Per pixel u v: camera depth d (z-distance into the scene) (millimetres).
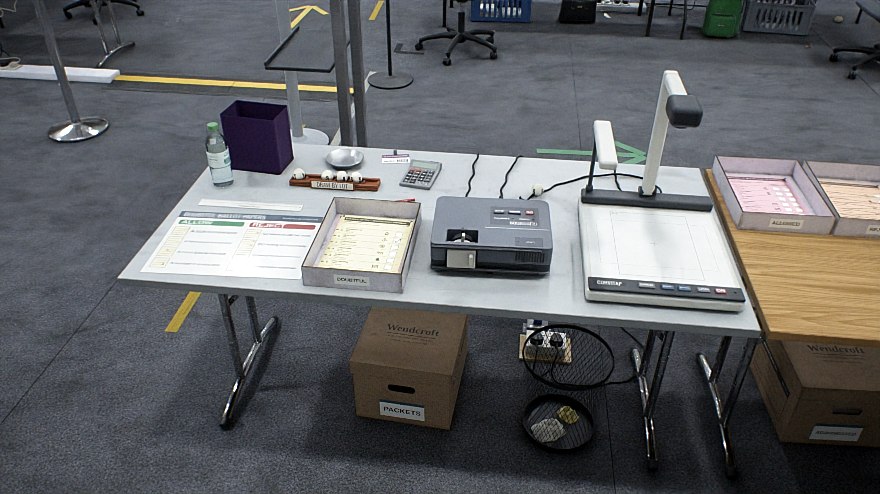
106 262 3052
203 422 2328
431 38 5216
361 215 2041
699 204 1996
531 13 6063
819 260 1885
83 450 2230
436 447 2252
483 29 5313
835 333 1646
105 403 2392
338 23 2543
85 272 2993
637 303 1713
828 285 1796
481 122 4251
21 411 2360
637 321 1679
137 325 2719
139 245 3160
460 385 2474
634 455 2232
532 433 2291
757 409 2395
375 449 2243
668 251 1844
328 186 2163
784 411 2260
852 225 1959
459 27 5162
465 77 4844
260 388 2454
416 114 4338
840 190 2183
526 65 5042
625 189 2186
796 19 5574
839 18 5895
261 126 2152
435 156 2355
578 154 3915
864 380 2155
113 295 2868
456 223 1840
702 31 5703
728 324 1669
